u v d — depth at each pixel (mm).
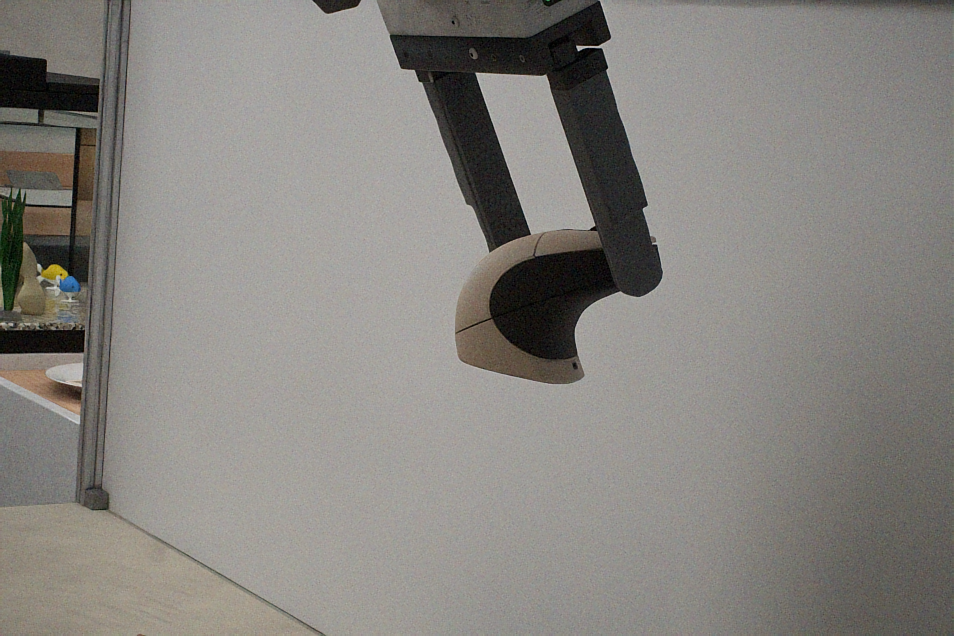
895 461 1052
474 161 1045
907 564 1045
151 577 1696
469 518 1395
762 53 1138
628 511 1244
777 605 1130
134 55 1871
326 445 1566
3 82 2449
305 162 1593
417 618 1453
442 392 1424
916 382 1039
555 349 1015
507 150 1354
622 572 1249
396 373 1477
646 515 1229
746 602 1152
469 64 969
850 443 1080
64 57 3687
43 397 2341
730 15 1161
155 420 1835
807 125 1107
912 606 1042
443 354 1423
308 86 1588
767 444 1136
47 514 1886
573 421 1292
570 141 949
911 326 1042
